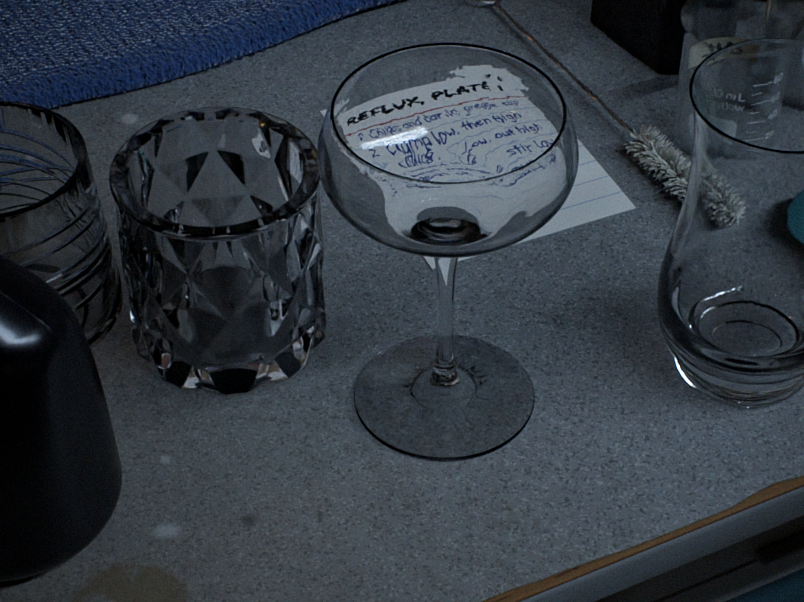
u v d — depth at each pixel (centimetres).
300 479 83.8
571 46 105.0
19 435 74.0
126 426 86.0
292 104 101.7
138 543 81.4
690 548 82.4
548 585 79.9
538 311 90.9
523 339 89.6
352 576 80.2
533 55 104.4
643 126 100.2
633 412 86.4
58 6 105.9
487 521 82.1
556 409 86.6
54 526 77.4
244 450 85.0
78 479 77.2
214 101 101.9
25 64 102.2
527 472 84.0
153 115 101.1
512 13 107.1
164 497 83.2
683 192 96.0
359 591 79.6
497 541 81.4
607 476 83.8
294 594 79.5
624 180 97.3
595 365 88.4
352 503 82.9
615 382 87.7
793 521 144.8
